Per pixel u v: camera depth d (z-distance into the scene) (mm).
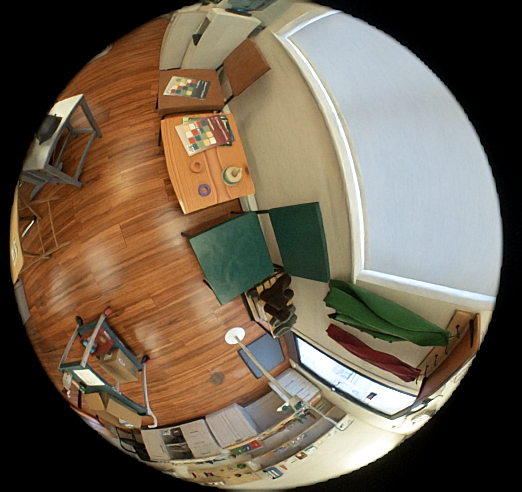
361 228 668
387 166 430
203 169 707
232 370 1491
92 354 463
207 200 743
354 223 611
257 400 1849
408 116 222
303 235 713
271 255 1348
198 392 1256
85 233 655
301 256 779
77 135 376
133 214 882
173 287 1101
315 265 736
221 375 1413
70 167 444
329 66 323
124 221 848
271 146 839
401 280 523
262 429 1192
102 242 756
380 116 331
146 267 974
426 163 263
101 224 738
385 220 535
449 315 208
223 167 761
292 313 1194
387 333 429
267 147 870
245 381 1632
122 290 865
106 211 752
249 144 996
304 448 598
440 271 314
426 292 364
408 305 437
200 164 676
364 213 617
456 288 217
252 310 1412
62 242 503
